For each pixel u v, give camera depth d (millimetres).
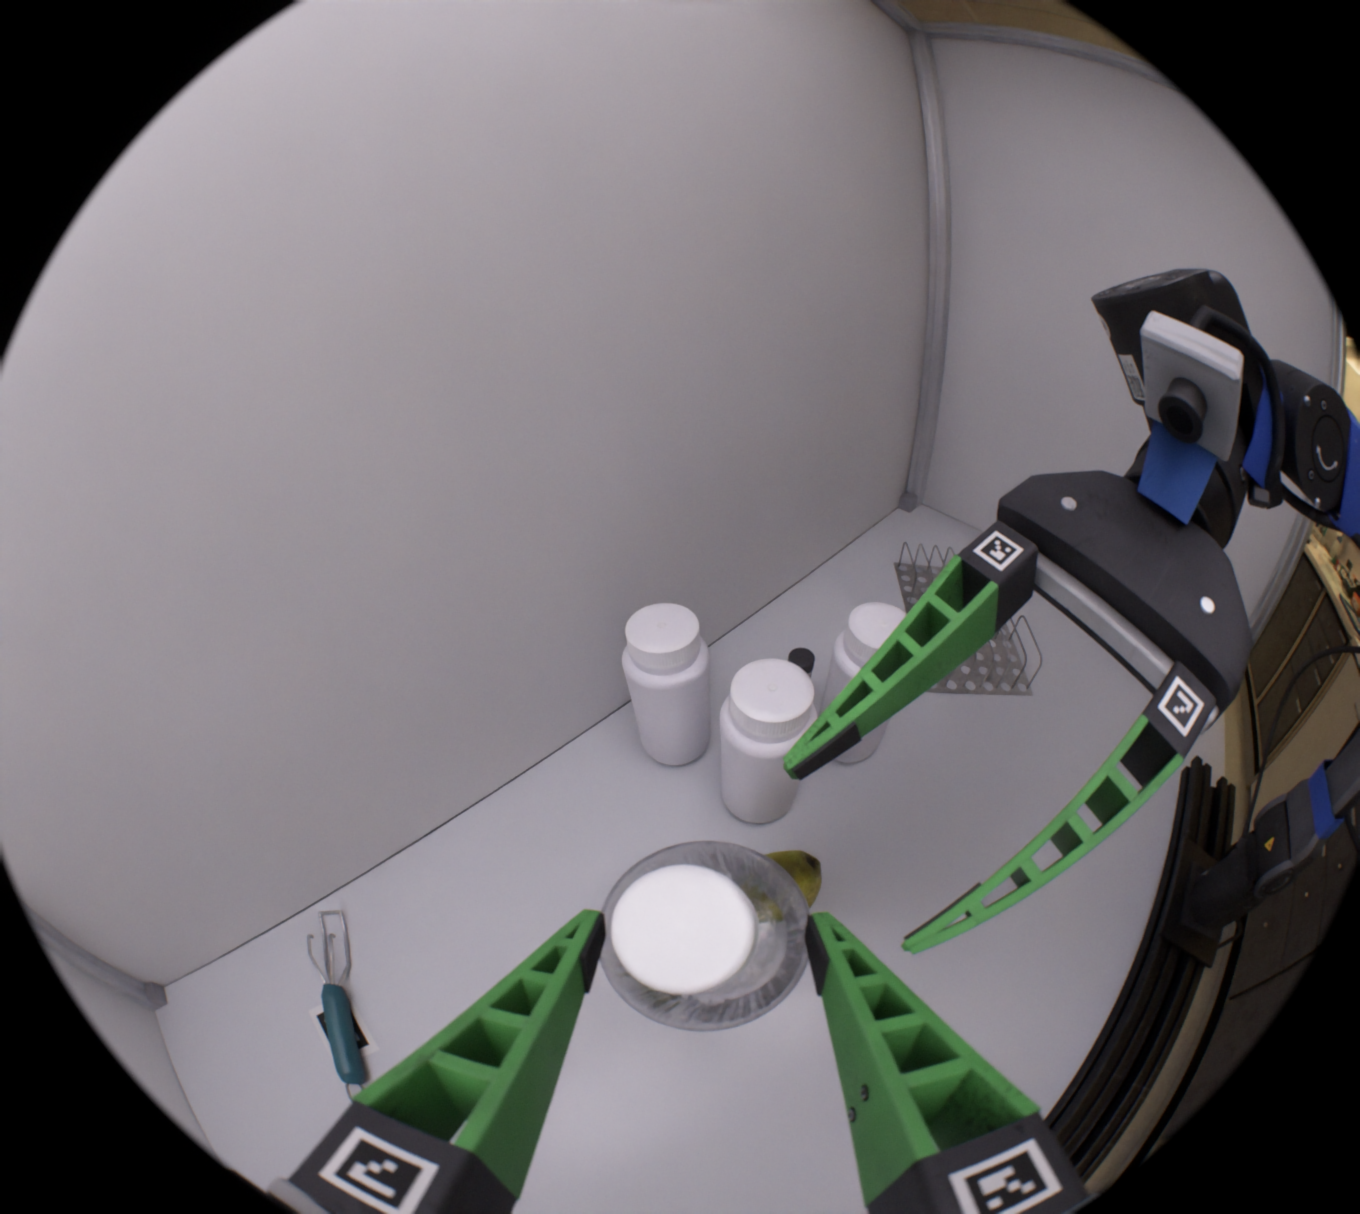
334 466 222
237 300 124
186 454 142
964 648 128
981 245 470
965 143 352
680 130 228
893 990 60
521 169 190
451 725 375
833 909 338
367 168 129
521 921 342
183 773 190
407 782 363
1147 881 254
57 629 82
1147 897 240
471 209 190
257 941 262
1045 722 448
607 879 377
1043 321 472
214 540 177
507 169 185
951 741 453
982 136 320
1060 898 286
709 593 543
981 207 422
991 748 437
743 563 562
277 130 66
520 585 365
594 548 400
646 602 478
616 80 171
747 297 369
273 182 92
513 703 415
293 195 108
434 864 380
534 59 129
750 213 316
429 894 354
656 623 379
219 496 170
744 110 239
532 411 300
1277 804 110
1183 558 80
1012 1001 225
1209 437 64
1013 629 542
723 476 467
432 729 362
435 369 238
